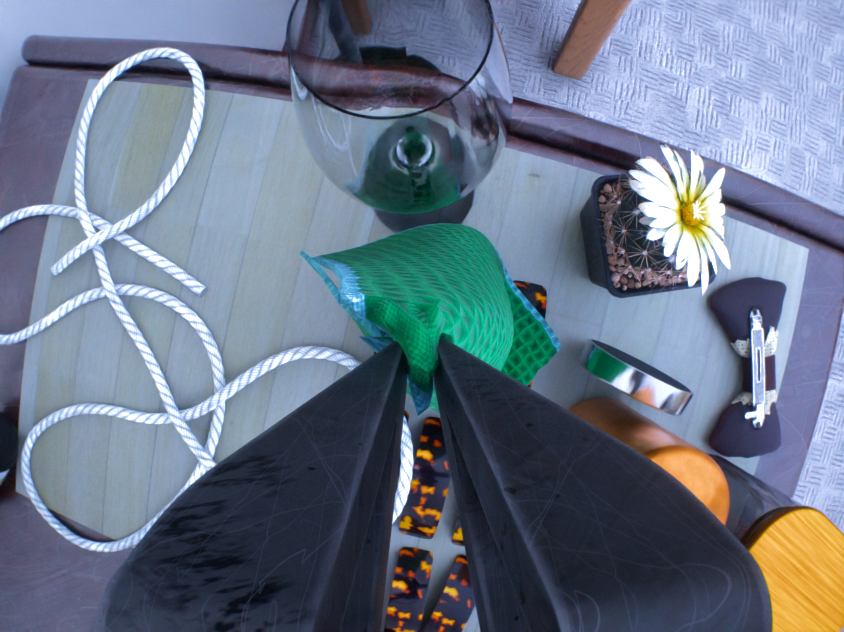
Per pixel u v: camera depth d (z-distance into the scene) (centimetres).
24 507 38.9
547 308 36.1
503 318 17.9
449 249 23.2
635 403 36.2
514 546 5.2
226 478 5.8
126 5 52.7
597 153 36.0
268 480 5.8
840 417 109.8
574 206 35.7
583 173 35.5
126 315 36.2
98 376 37.7
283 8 97.7
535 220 35.8
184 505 5.2
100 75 36.7
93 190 36.9
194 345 37.2
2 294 37.9
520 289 35.3
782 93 106.4
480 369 8.9
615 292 29.4
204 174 36.5
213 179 36.5
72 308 36.9
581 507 5.1
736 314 34.1
